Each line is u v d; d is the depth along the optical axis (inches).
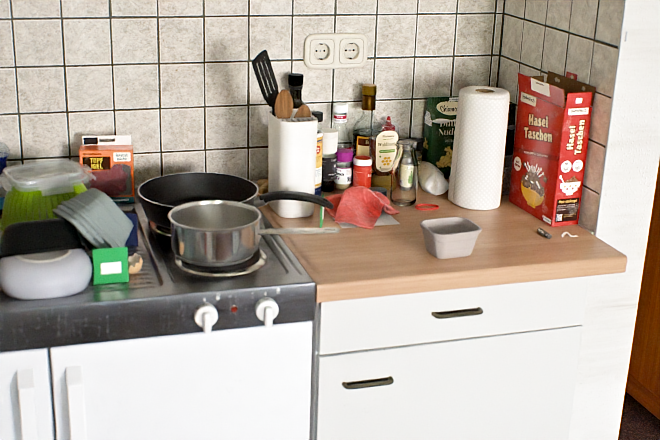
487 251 76.09
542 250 76.66
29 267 64.72
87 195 69.96
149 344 66.80
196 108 87.37
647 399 121.82
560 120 79.33
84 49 82.84
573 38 81.82
